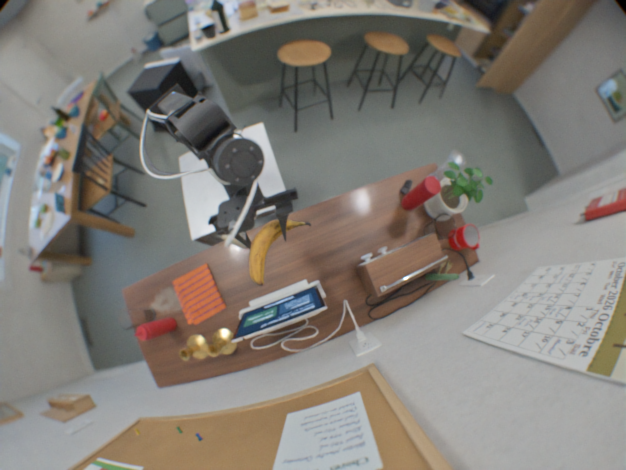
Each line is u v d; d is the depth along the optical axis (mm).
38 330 824
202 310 671
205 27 702
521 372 158
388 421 205
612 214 203
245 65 1256
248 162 257
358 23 1113
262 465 181
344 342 607
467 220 1569
